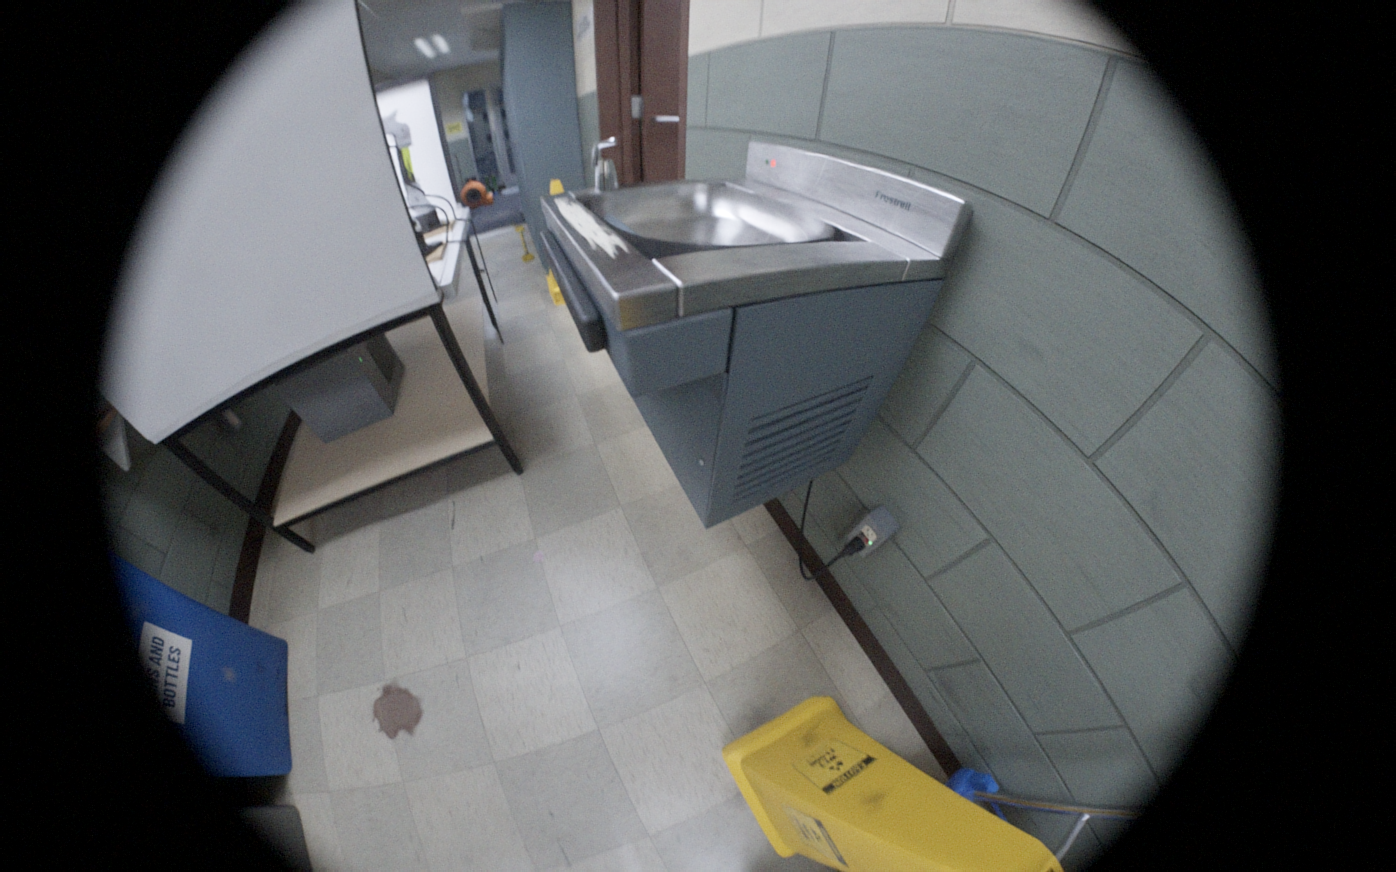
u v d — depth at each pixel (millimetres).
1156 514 194
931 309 409
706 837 517
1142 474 208
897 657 700
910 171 356
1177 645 152
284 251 383
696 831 527
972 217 313
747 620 900
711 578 983
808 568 997
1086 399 259
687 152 812
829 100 398
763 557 1029
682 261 260
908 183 334
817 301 301
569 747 652
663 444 652
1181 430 161
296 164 303
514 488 1158
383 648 736
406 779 509
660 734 692
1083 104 136
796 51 387
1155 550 194
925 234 348
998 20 147
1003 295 319
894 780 300
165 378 302
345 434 993
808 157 450
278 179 297
